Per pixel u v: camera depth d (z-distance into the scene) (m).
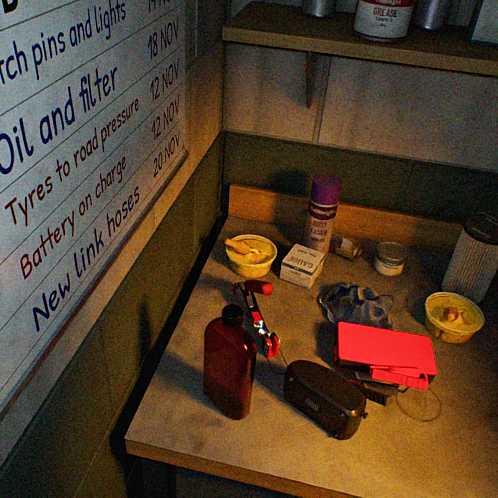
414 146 1.158
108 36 0.550
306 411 0.859
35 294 0.500
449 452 0.832
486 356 1.008
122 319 0.797
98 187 0.594
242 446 0.815
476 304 1.116
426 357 0.946
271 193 1.284
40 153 0.464
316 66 1.083
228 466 0.795
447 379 0.954
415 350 0.956
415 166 1.185
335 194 1.114
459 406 0.907
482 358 1.003
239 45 1.115
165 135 0.792
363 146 1.184
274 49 1.103
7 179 0.423
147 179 0.749
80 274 0.589
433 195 1.217
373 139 1.170
